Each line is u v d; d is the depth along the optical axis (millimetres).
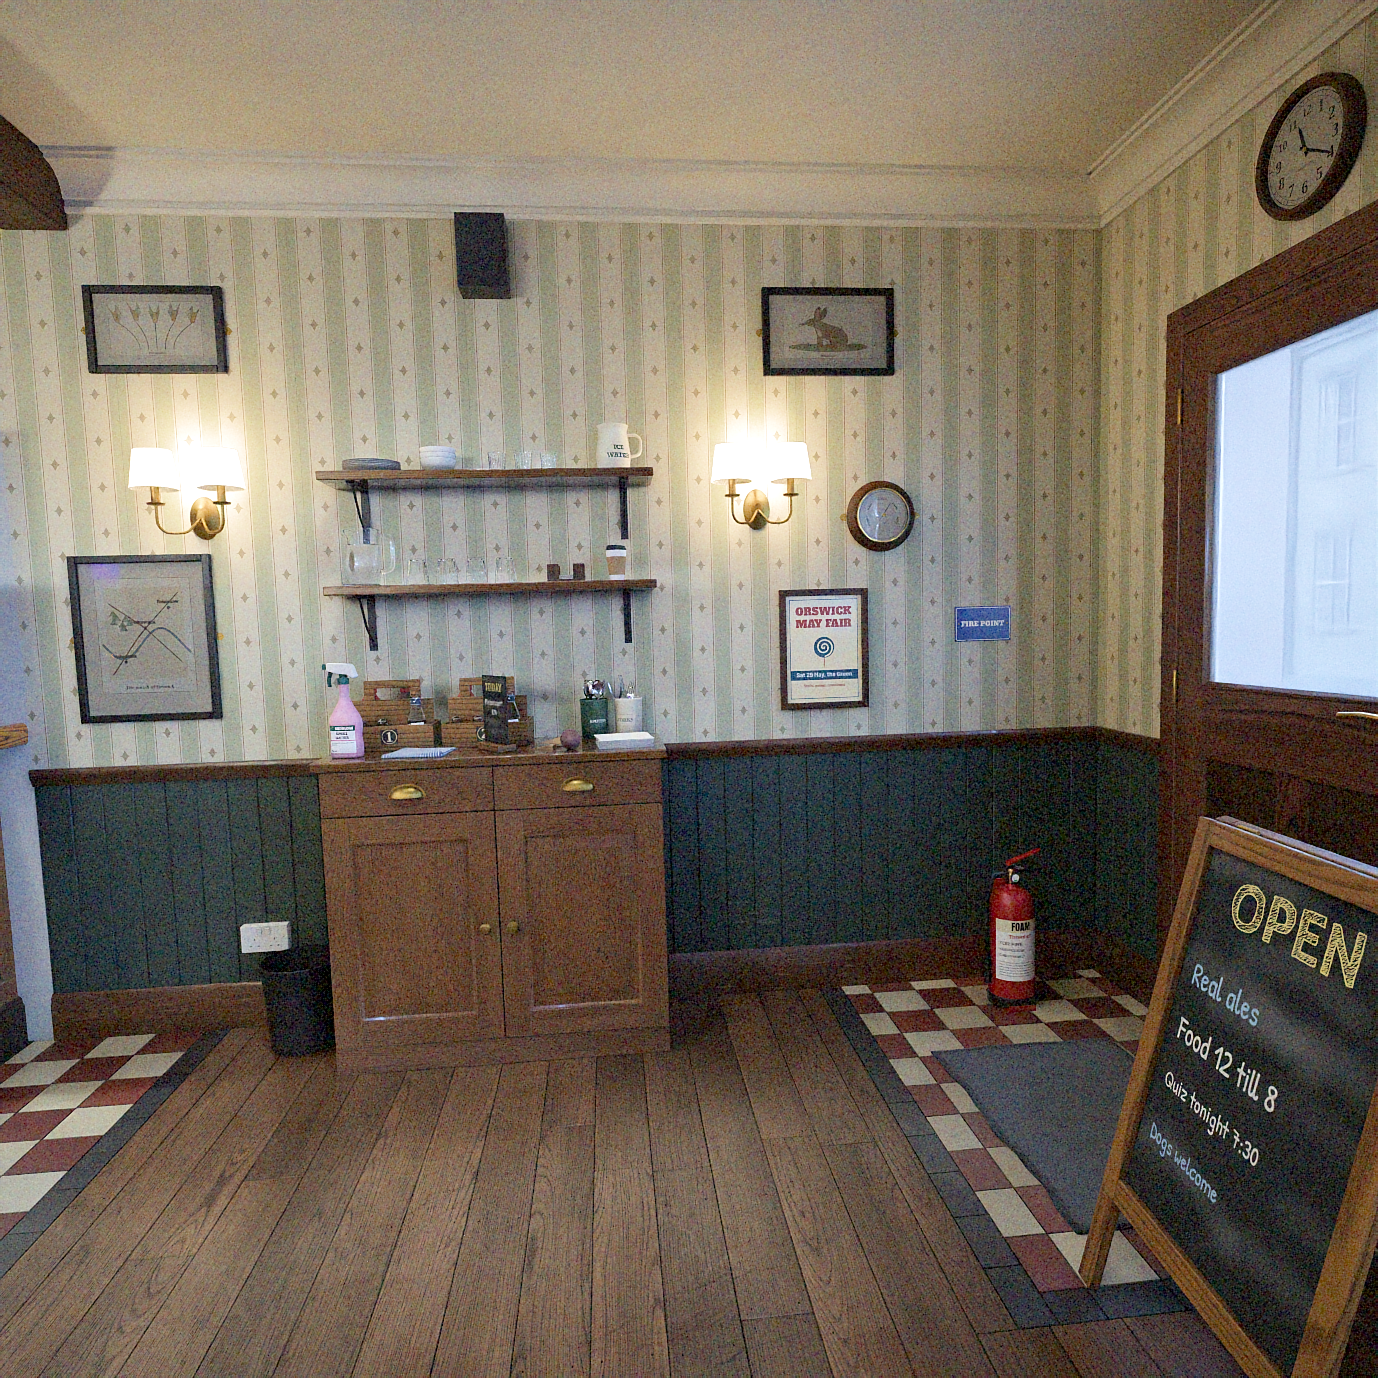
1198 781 2596
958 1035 2743
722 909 3083
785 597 2997
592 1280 1763
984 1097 2379
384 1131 2306
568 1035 2658
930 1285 1723
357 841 2542
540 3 2044
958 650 3090
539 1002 2640
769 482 2977
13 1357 1613
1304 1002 1349
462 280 2723
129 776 2836
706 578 2983
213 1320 1686
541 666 2953
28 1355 1616
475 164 2708
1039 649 3119
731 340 2926
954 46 2241
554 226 2842
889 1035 2756
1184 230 2601
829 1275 1757
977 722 3119
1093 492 3091
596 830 2607
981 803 3145
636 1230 1903
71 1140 2306
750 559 2992
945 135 2656
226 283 2760
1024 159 2810
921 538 3044
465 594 2875
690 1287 1736
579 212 2834
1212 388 2489
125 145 2585
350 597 2853
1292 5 2079
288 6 2031
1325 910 1347
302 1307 1715
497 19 2094
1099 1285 1696
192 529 2760
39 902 2856
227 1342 1633
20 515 2756
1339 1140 1237
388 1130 2310
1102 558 3091
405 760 2523
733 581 2993
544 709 2965
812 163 2790
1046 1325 1620
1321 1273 1205
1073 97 2478
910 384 2997
